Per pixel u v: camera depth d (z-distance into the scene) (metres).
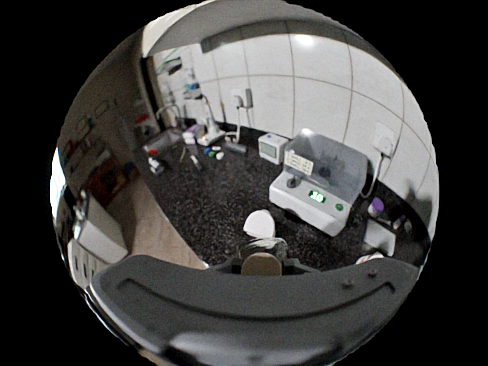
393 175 0.269
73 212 0.854
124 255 1.075
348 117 0.307
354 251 0.268
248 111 0.578
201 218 0.405
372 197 0.361
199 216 0.411
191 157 0.610
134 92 1.570
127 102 1.578
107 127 1.474
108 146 1.614
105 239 0.826
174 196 0.479
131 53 0.658
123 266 0.054
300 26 0.135
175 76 0.684
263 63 0.354
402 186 0.245
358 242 0.280
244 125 0.658
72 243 0.312
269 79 0.398
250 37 0.271
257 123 0.596
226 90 0.560
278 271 0.097
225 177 0.509
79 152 1.014
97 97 0.816
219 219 0.396
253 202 0.422
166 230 1.390
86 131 1.003
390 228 0.264
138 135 2.188
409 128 0.119
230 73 0.469
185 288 0.055
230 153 0.609
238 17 0.133
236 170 0.527
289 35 0.198
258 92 0.472
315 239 0.319
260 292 0.056
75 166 0.999
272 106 0.482
